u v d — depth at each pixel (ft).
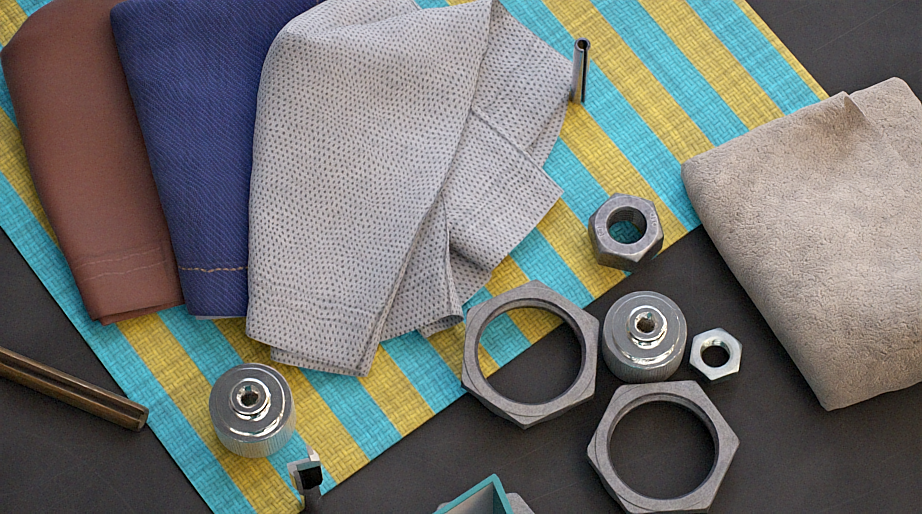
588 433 3.465
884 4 3.672
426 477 3.447
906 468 3.443
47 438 3.471
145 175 3.551
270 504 3.431
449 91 3.549
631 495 3.387
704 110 3.614
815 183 3.505
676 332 3.428
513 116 3.588
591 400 3.480
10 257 3.558
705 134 3.602
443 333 3.508
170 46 3.507
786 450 3.454
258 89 3.535
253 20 3.536
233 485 3.440
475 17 3.564
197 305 3.474
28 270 3.551
